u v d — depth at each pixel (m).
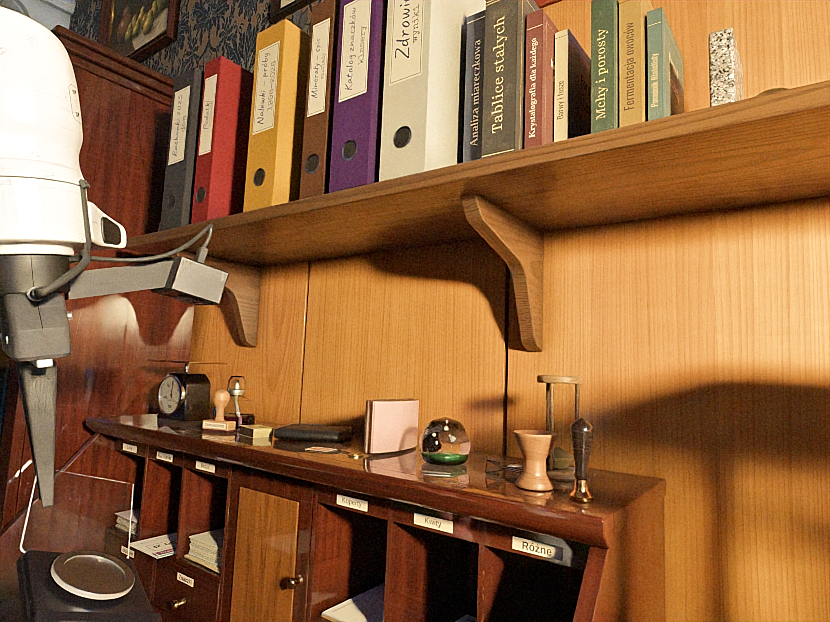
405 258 1.013
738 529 0.655
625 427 0.746
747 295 0.678
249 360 1.256
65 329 0.395
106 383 1.201
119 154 1.242
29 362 0.440
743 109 0.463
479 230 0.717
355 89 0.758
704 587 0.669
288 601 0.772
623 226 0.779
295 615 0.765
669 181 0.608
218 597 0.873
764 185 0.609
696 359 0.704
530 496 0.557
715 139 0.498
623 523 0.529
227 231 0.929
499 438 0.857
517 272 0.793
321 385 1.106
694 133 0.488
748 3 0.716
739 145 0.508
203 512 0.994
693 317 0.711
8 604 0.958
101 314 1.198
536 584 0.711
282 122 0.870
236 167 1.017
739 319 0.680
